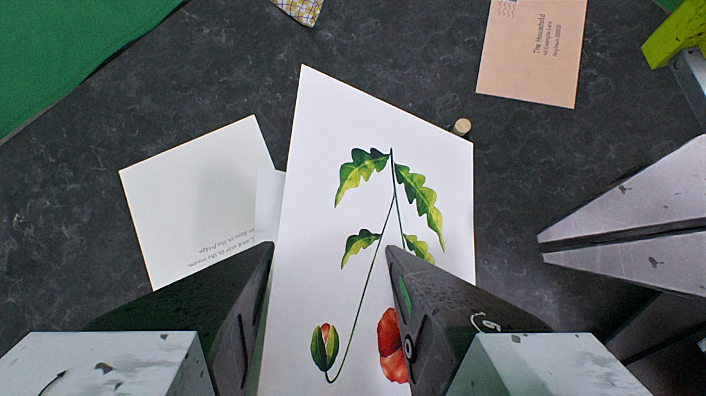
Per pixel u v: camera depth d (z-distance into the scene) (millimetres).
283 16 401
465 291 73
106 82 403
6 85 353
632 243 88
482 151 357
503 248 339
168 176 375
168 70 400
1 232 380
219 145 377
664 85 355
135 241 367
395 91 375
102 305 358
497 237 341
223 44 400
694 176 82
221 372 50
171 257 360
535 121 358
